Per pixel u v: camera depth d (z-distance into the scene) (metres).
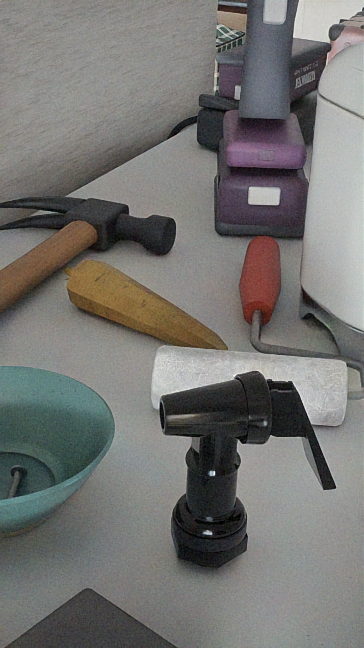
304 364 0.495
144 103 0.983
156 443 0.488
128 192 0.813
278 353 0.542
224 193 0.718
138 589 0.395
